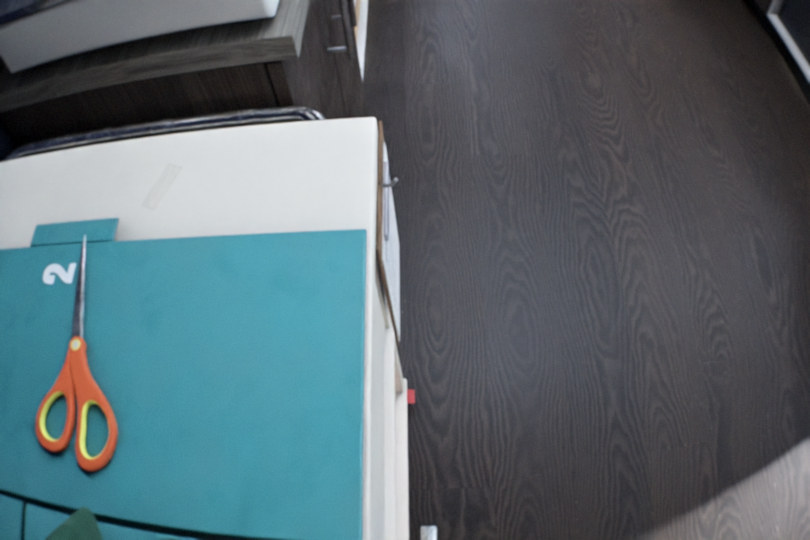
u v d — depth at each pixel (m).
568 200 1.503
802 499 1.045
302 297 0.388
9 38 0.510
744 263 1.378
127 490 0.325
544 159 1.575
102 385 0.362
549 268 1.407
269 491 0.325
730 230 1.431
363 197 0.444
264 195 0.451
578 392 1.249
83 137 0.560
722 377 1.232
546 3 1.941
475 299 1.378
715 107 1.662
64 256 0.417
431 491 1.162
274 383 0.359
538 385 1.264
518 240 1.451
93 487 0.325
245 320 0.382
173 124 0.555
